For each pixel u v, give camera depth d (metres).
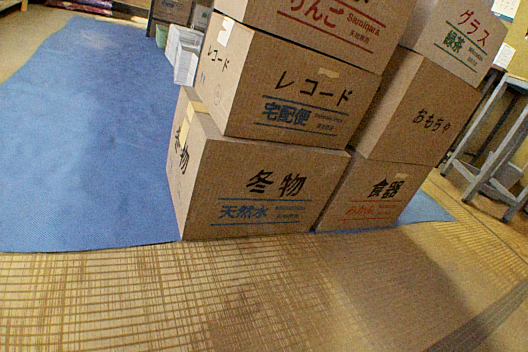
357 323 0.535
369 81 0.519
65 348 0.329
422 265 0.782
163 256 0.514
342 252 0.708
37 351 0.309
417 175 0.766
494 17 0.538
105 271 0.446
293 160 0.540
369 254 0.740
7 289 0.353
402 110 0.560
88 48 1.385
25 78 0.887
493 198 1.700
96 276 0.432
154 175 0.697
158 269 0.487
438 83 0.556
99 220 0.523
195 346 0.400
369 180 0.682
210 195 0.509
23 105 0.747
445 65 0.575
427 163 0.752
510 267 0.973
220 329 0.436
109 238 0.498
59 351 0.322
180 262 0.517
